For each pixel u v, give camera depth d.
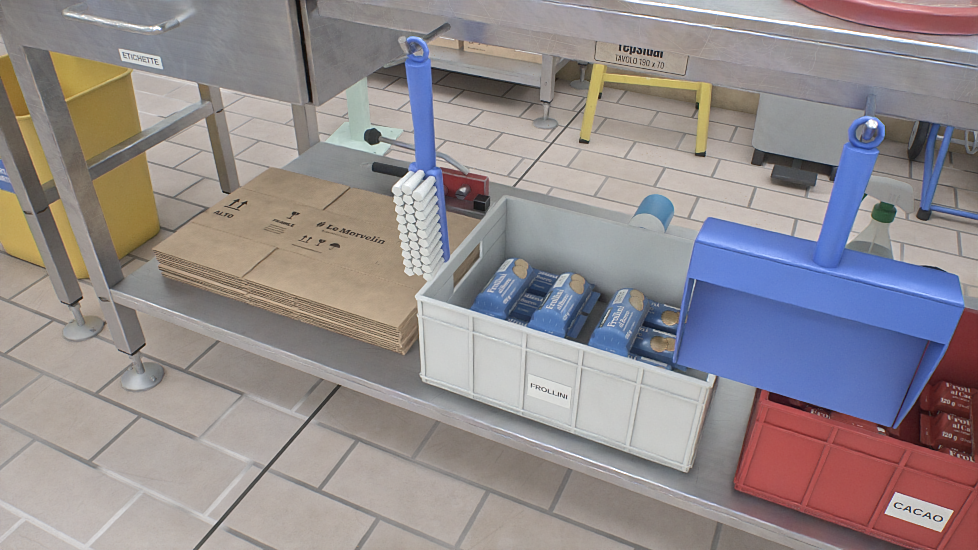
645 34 0.648
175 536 1.192
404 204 0.798
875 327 0.687
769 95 2.086
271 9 0.817
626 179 2.137
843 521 0.922
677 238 1.156
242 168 2.167
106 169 1.523
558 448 1.039
